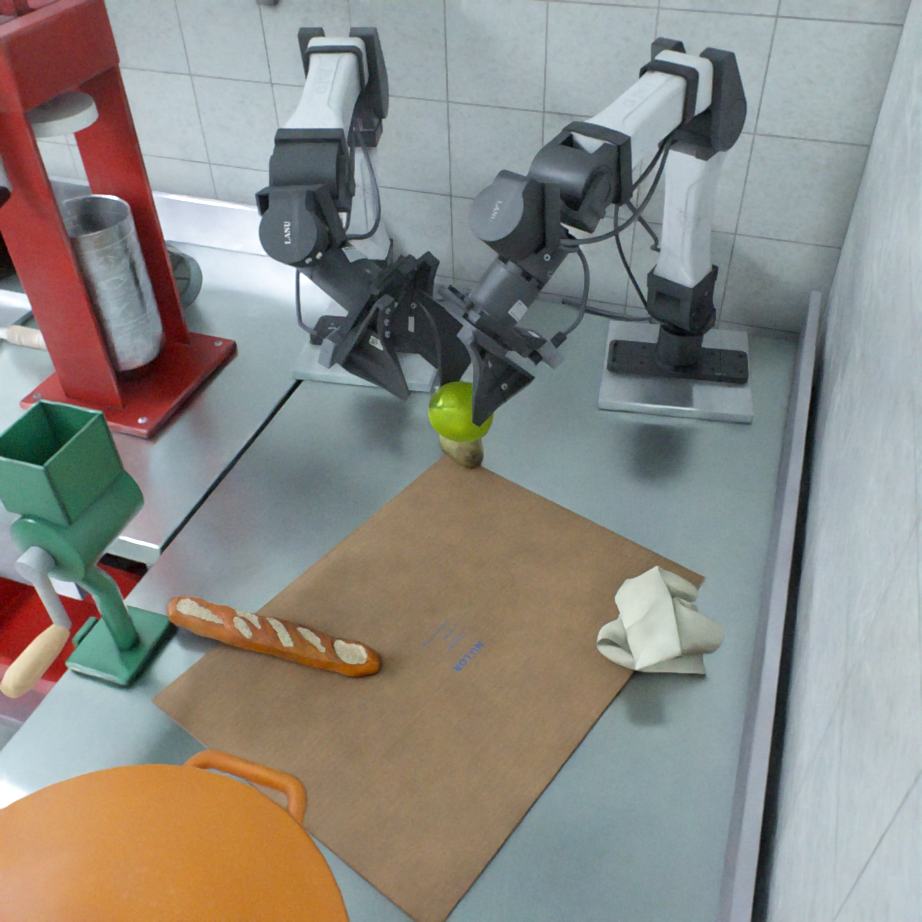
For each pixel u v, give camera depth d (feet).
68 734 2.964
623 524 3.627
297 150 3.018
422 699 3.016
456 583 3.396
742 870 2.284
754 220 4.335
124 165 4.000
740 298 4.613
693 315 3.958
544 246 2.811
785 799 2.338
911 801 1.225
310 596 3.365
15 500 2.629
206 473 3.920
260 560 3.527
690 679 3.067
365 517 3.692
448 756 2.856
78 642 3.206
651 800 2.743
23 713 5.636
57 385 4.359
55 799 1.990
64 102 3.636
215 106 4.950
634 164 3.083
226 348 4.568
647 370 4.276
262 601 3.370
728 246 4.461
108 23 3.585
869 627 1.751
